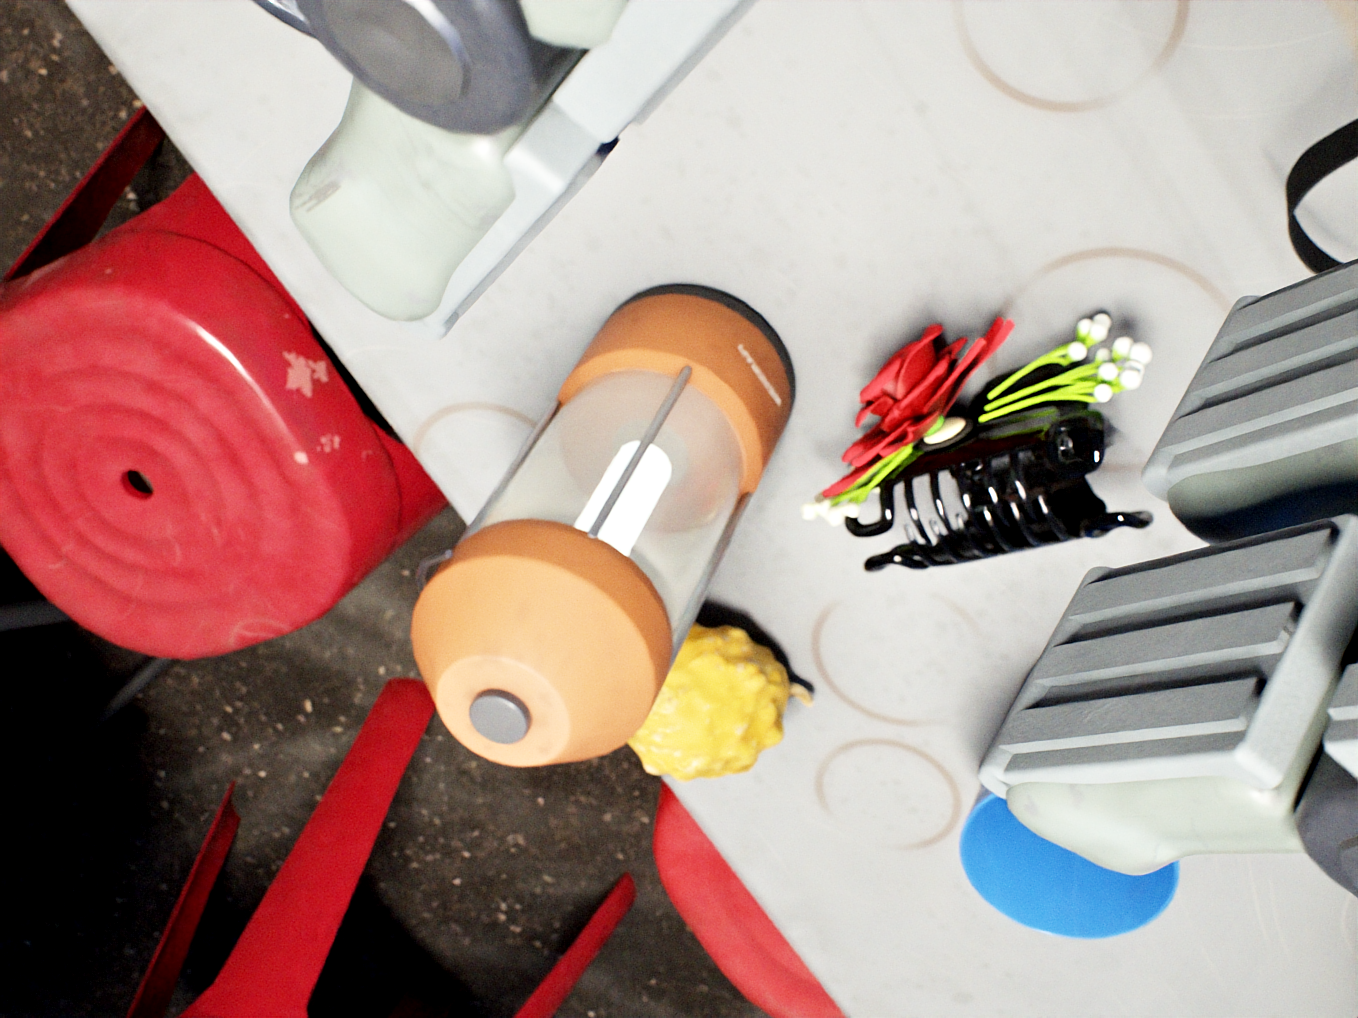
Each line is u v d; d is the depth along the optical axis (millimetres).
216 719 1994
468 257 111
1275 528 138
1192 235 609
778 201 643
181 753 2041
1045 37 586
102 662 1994
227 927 2191
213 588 1245
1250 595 121
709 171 644
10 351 1175
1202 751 113
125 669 1990
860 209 636
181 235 1163
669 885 1278
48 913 2275
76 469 1217
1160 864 129
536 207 102
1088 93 592
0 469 1240
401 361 727
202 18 667
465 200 103
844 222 641
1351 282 137
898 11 595
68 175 1650
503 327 704
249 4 658
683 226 659
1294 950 766
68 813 2155
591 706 532
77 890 2233
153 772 2072
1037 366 645
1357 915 747
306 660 1906
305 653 1900
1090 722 125
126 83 1580
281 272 721
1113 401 650
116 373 1164
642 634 537
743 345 649
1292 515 136
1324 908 749
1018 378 648
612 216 665
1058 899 684
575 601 529
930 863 796
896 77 607
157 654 1294
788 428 694
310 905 1693
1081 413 591
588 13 84
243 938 1679
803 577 730
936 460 621
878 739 766
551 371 710
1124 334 635
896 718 757
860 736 767
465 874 2020
